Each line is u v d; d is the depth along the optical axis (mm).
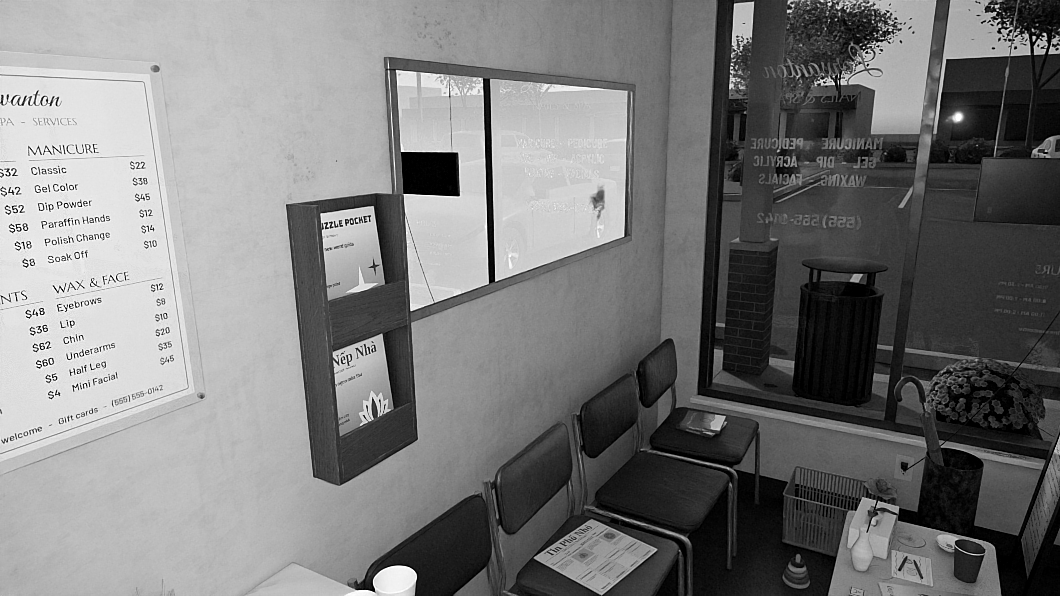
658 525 2474
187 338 1256
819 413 3231
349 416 1603
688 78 3175
